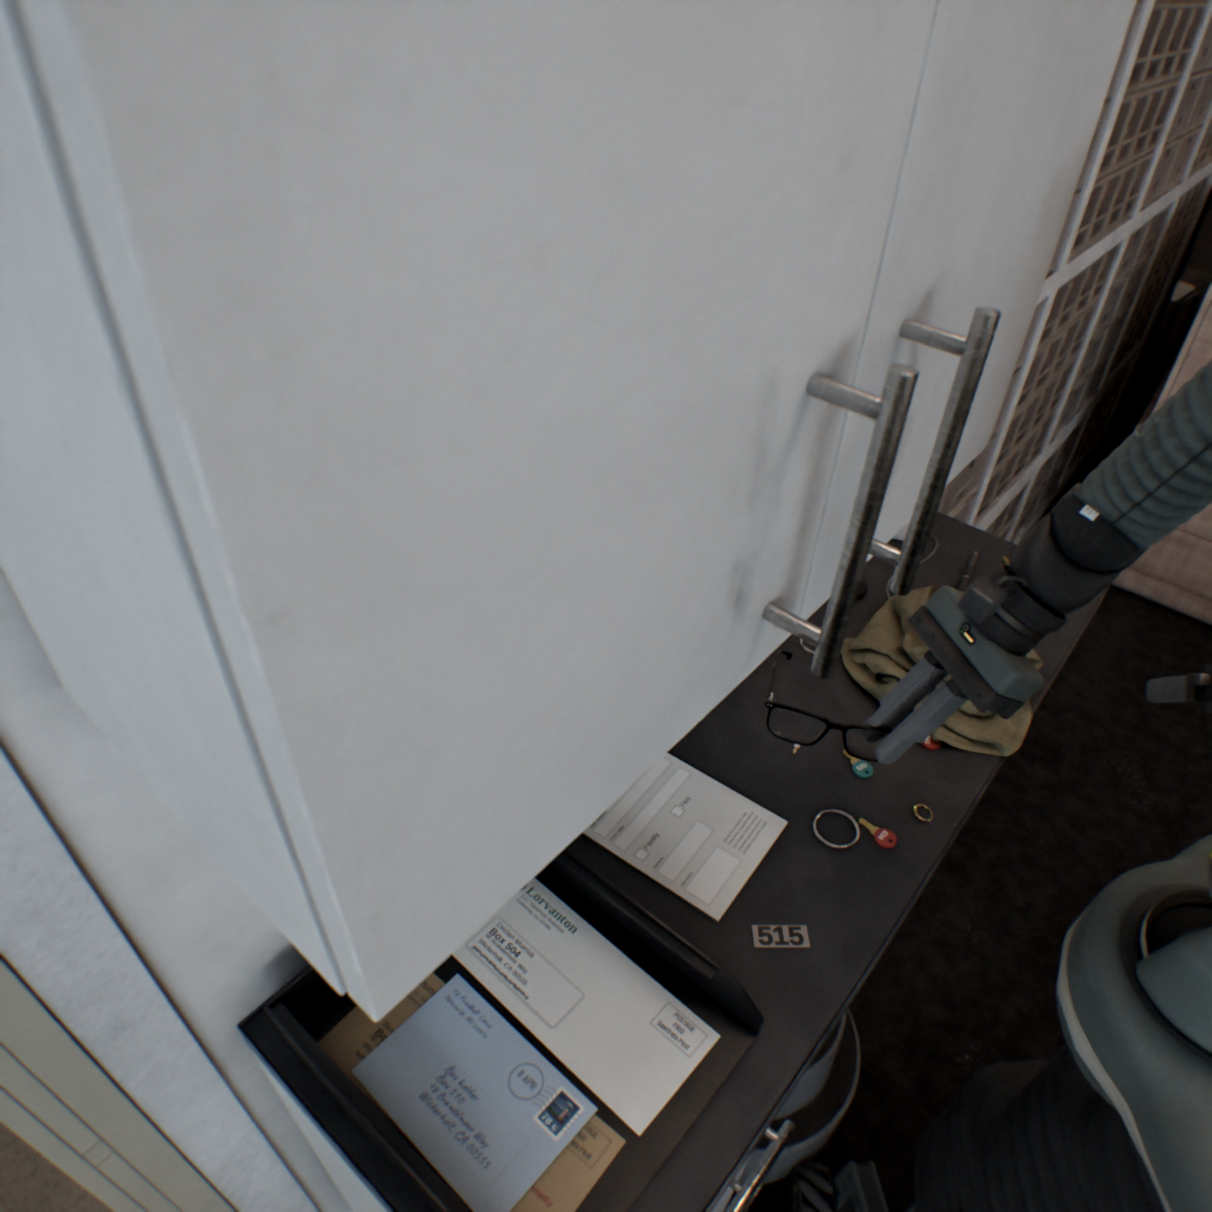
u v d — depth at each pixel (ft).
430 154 0.558
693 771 3.029
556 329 0.734
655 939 2.446
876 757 2.520
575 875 2.590
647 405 0.897
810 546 1.496
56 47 0.392
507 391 0.722
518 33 0.566
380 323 0.590
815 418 1.260
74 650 1.175
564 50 0.603
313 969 2.242
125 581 0.770
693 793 2.955
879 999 5.727
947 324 1.544
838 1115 4.552
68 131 0.426
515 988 2.386
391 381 0.621
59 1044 1.774
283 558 0.617
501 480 0.768
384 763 0.821
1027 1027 5.594
